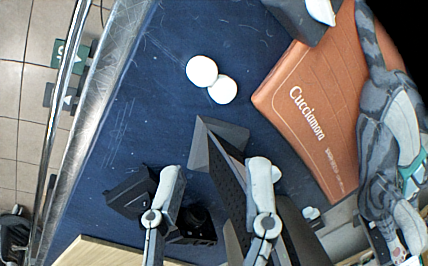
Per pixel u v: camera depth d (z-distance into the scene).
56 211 0.432
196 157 0.186
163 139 0.184
